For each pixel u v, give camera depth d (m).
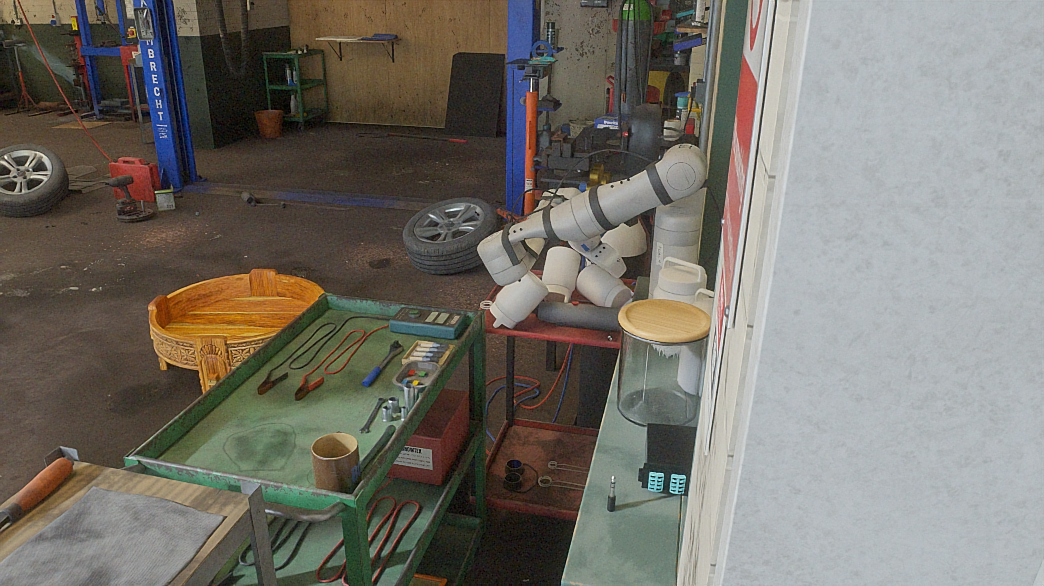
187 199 5.943
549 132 5.450
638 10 4.930
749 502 0.337
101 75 9.617
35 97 9.982
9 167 5.495
